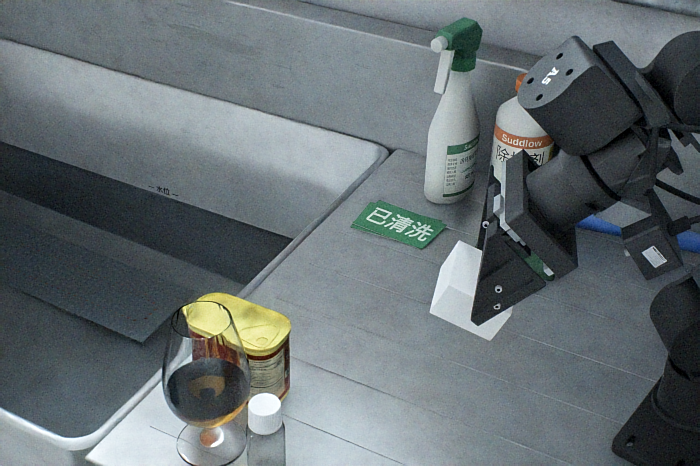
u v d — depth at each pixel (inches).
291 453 35.18
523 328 41.27
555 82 28.17
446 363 39.34
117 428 35.99
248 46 55.31
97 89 62.31
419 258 45.26
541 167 31.20
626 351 40.20
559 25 48.24
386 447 35.44
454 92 46.19
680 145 45.87
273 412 32.40
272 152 57.81
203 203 62.91
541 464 35.02
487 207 31.20
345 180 56.18
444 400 37.59
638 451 35.09
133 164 64.26
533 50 49.58
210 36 56.29
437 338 40.60
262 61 55.37
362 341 40.34
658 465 34.57
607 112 28.17
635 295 43.33
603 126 28.32
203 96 58.41
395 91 52.06
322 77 53.91
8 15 63.59
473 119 47.31
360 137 54.74
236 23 54.90
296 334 40.61
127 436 35.67
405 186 50.48
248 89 56.92
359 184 50.72
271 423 32.55
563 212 30.55
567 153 29.60
